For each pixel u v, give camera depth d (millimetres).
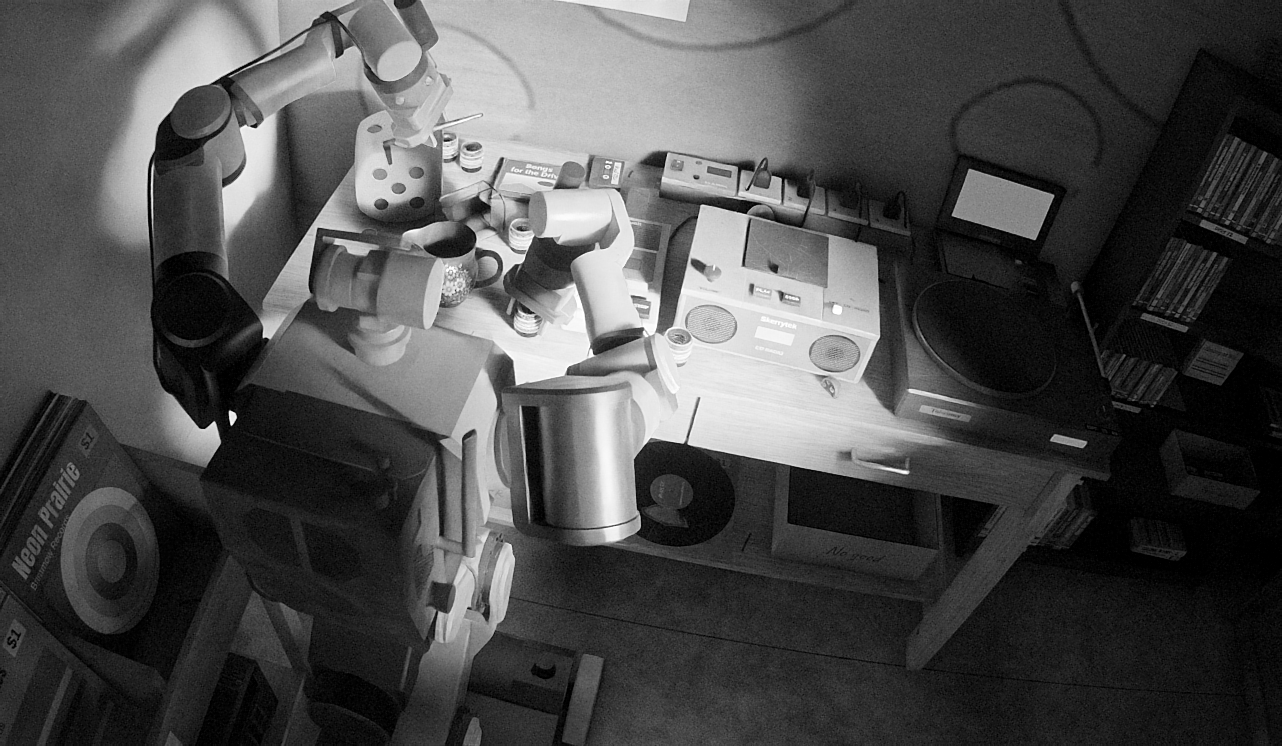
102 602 1139
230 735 1385
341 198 1613
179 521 1343
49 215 1052
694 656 2044
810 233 1532
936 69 1557
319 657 999
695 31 1581
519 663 1744
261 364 822
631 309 1168
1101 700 2077
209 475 721
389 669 998
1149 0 1341
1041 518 1591
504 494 1961
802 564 2019
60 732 963
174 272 852
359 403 807
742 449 1557
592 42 1625
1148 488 2066
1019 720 2019
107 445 1181
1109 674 2134
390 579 758
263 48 1608
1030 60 1499
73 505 1098
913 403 1401
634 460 2140
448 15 1607
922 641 2025
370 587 776
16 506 1001
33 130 956
